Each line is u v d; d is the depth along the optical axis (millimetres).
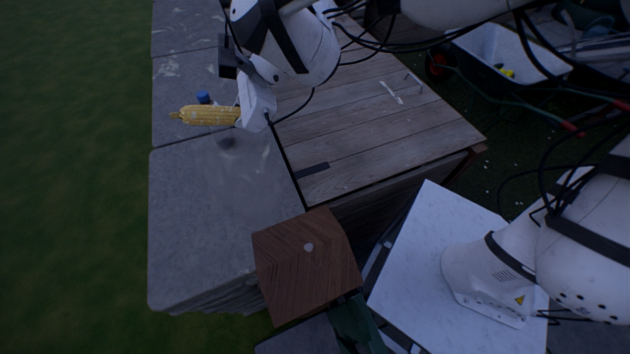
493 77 1656
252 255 568
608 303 252
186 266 551
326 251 300
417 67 2620
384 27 2764
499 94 1726
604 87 2462
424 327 530
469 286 518
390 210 1071
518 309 495
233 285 575
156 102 897
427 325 532
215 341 1161
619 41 1906
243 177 702
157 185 679
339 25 360
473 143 842
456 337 520
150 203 645
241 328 1194
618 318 253
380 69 1115
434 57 2352
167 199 653
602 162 255
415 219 685
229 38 440
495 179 1737
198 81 982
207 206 643
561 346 1150
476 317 543
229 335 1176
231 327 1196
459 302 552
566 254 283
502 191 1676
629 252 243
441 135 863
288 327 1175
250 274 558
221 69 380
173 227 606
